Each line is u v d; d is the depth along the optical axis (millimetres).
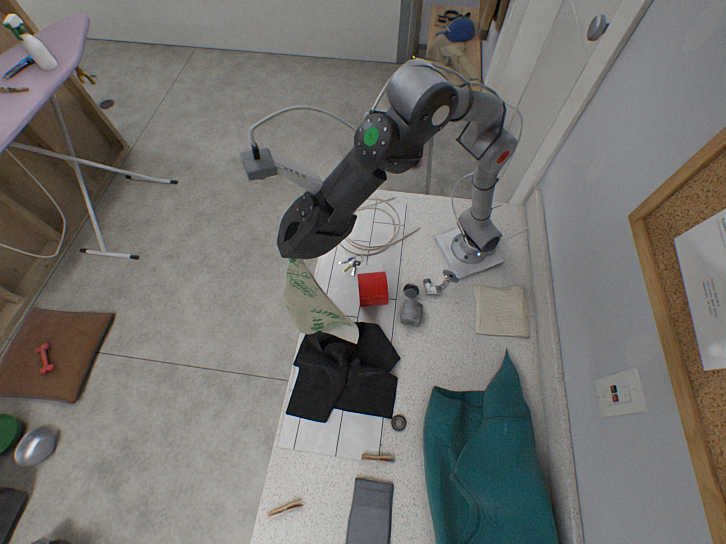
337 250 1032
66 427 1636
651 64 625
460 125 2078
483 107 489
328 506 737
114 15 2927
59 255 2071
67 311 1911
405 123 431
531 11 1511
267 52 3019
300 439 795
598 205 736
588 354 706
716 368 421
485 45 2192
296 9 2686
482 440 762
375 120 438
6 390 1642
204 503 1493
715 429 415
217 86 2823
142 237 2137
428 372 867
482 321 923
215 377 1741
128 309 1915
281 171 448
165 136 2553
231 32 2913
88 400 1692
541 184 1048
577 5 1067
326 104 2712
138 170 2397
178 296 1950
